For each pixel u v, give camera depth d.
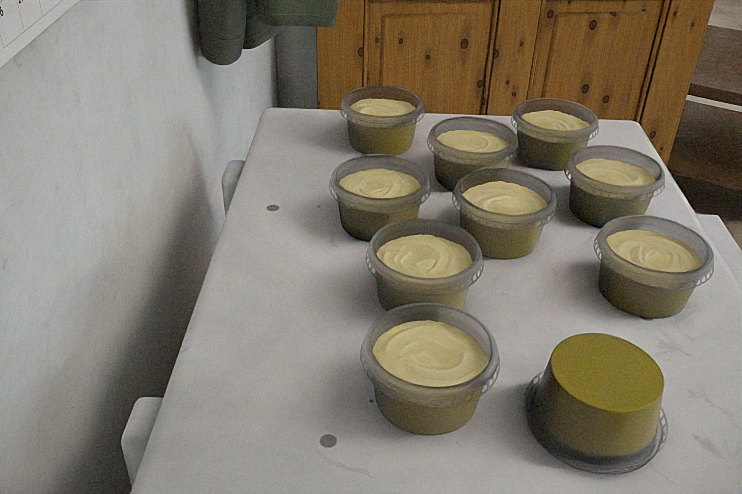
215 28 0.986
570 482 0.501
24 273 0.550
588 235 0.749
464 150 0.809
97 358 0.703
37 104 0.561
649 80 1.759
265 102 1.672
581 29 1.667
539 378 0.581
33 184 0.559
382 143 0.863
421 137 0.920
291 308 0.643
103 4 0.685
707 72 2.234
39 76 0.562
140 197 0.813
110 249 0.727
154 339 0.885
